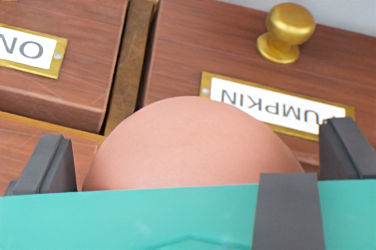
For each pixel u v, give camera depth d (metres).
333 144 0.169
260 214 0.104
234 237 0.102
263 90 0.364
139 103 0.375
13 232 0.113
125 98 0.369
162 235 0.106
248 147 0.174
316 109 0.360
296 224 0.099
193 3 0.401
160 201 0.117
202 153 0.172
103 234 0.108
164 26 0.387
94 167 0.189
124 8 0.393
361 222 0.103
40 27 0.376
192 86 0.363
